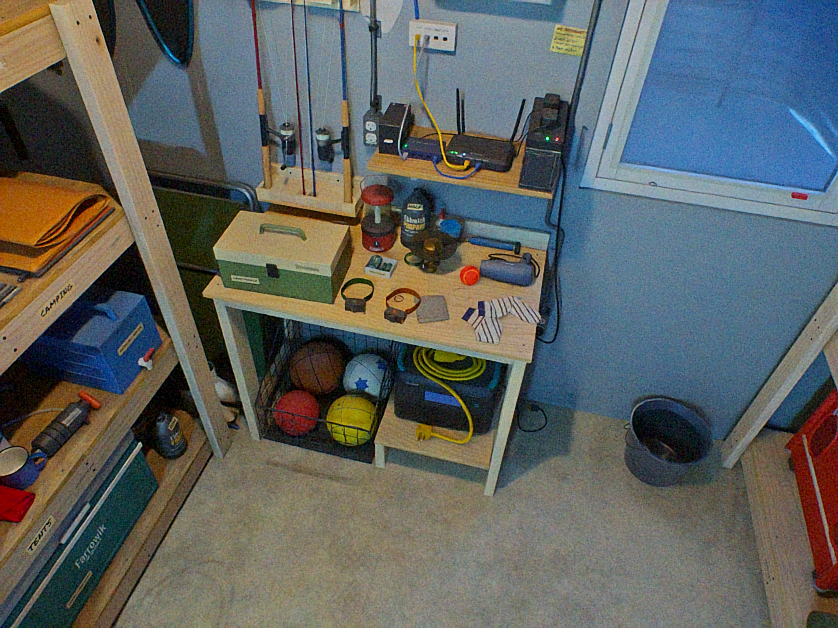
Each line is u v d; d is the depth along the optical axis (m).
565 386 2.524
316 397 2.587
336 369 2.481
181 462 2.181
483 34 1.639
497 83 1.722
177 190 2.304
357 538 2.148
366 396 2.449
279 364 2.493
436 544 2.142
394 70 1.770
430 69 1.741
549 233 2.008
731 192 1.785
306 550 2.109
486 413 2.145
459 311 1.811
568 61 1.633
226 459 2.366
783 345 2.105
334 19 1.711
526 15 1.580
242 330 2.062
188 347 1.931
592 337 2.299
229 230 1.804
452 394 2.078
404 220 1.964
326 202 2.011
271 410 2.455
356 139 1.960
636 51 1.586
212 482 2.290
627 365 2.354
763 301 2.002
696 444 2.322
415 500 2.265
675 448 2.450
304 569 2.060
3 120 1.731
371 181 2.058
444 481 2.329
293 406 2.330
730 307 2.051
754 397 2.306
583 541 2.170
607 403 2.533
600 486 2.338
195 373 2.010
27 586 1.540
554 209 1.957
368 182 2.064
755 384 2.260
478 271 1.876
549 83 1.686
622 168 1.816
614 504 2.283
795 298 1.964
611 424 2.560
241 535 2.140
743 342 2.139
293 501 2.244
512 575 2.070
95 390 1.727
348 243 1.882
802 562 1.938
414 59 1.631
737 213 1.813
